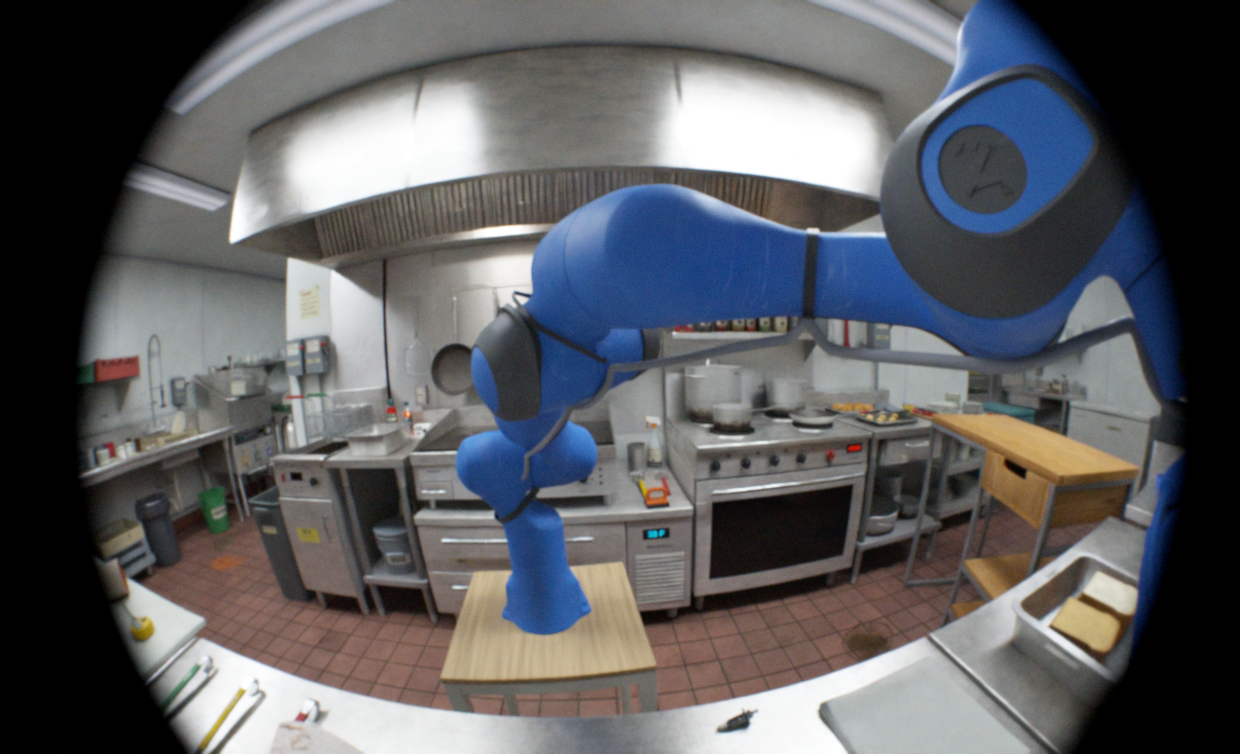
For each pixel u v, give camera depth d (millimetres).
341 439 2067
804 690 388
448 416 2058
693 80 1244
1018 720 214
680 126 1274
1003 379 3511
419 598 1920
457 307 2209
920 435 1782
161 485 1770
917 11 646
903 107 1353
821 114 1305
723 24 1042
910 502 2173
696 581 1767
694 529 1771
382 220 1886
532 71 1181
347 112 1107
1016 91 56
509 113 1206
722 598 1979
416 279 2154
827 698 365
